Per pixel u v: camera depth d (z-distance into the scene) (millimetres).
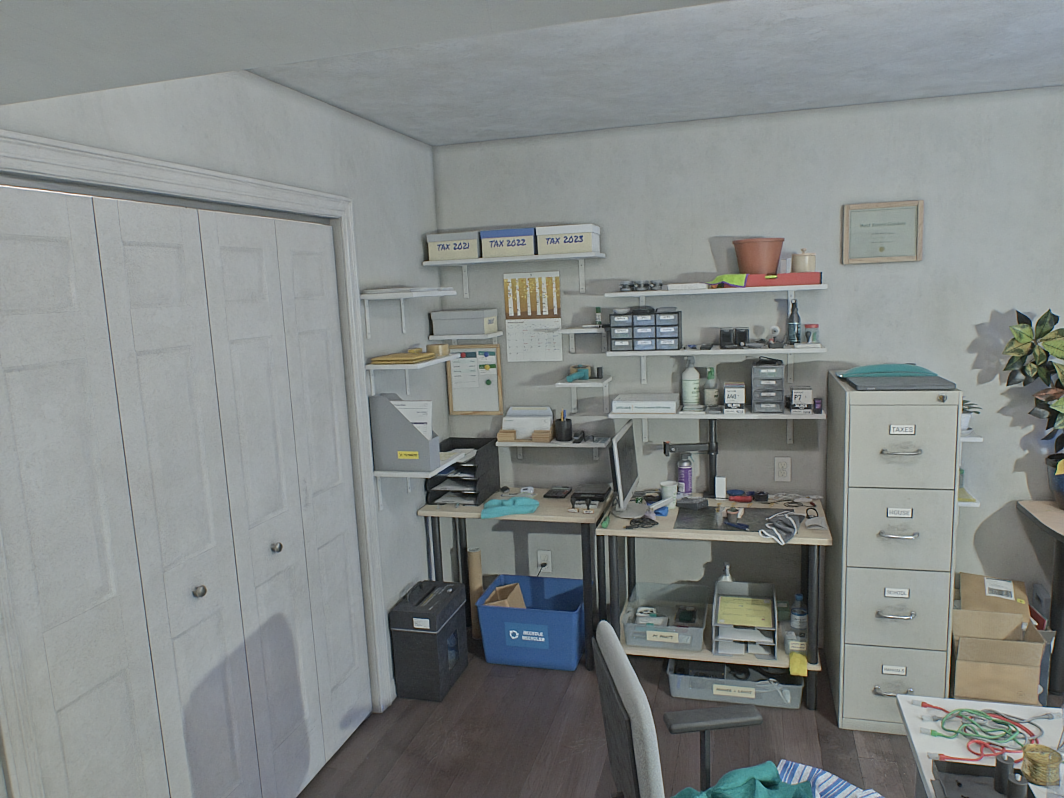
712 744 2883
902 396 2695
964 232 3166
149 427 2020
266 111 2448
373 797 2663
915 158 3171
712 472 3534
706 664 3308
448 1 190
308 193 2653
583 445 3605
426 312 3662
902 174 3194
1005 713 1786
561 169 3574
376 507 3173
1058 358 2907
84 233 1812
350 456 3026
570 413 3753
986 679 2756
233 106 2291
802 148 3282
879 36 2279
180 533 2123
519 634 3504
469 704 3239
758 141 3325
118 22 193
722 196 3401
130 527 1949
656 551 3748
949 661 2796
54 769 1730
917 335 3278
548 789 2666
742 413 3283
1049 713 1760
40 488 1701
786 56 2451
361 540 3088
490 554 3994
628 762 1435
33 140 1627
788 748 2836
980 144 3099
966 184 3136
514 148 3618
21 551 1654
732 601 3355
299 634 2686
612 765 1715
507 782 2714
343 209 2891
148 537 2007
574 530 3846
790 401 3306
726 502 3450
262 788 2475
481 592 3819
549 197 3611
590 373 3630
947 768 1581
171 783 2084
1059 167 3038
